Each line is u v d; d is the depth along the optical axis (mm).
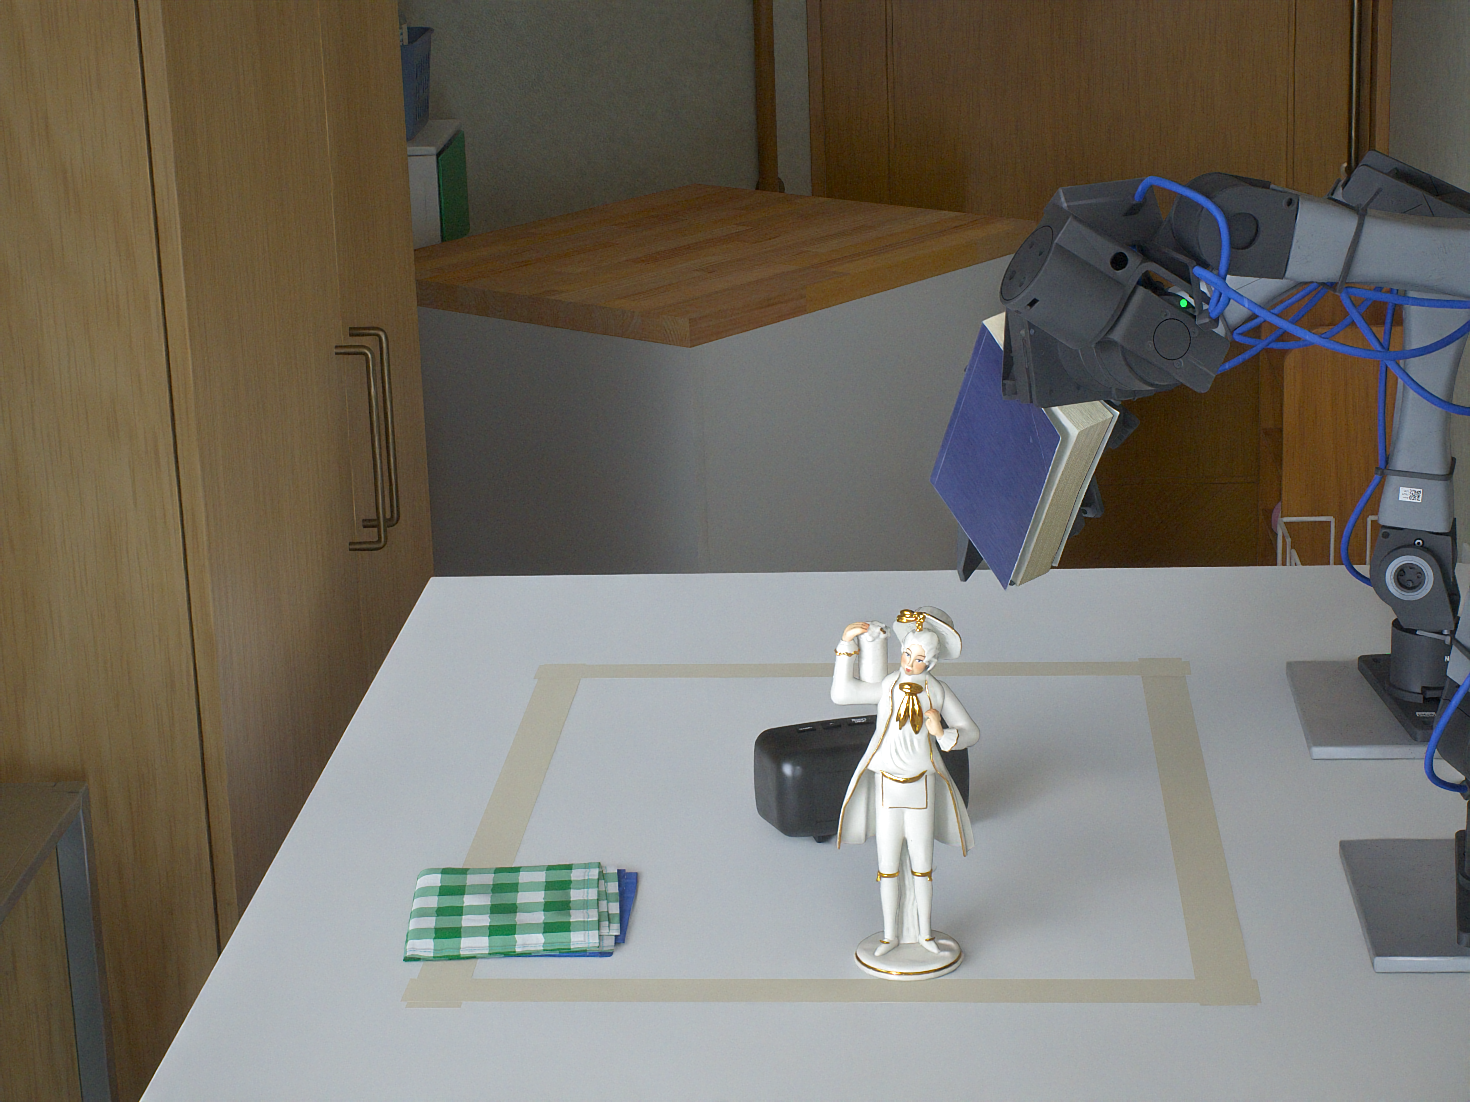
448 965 2166
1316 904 2214
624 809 2438
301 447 2931
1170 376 2008
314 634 2976
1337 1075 1957
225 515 2605
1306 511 5358
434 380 4336
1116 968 2122
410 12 5693
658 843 2368
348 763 2559
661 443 4088
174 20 2458
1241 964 2121
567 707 2672
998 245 4495
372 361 3108
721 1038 2039
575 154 5750
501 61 5709
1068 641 2795
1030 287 1972
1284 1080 1953
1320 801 2402
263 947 2207
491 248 4503
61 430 2513
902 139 5764
